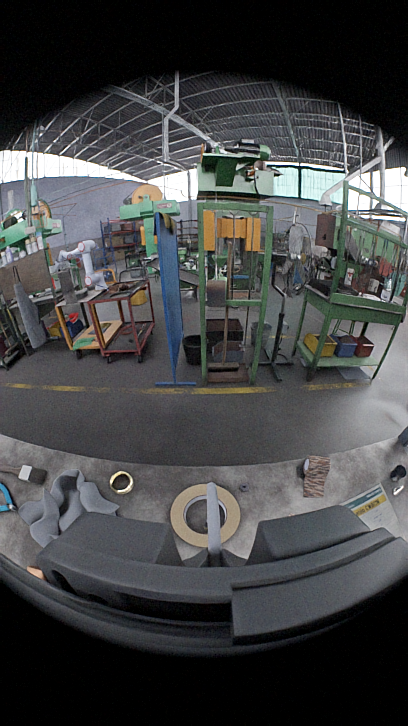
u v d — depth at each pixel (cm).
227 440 142.3
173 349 184.6
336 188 304.5
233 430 149.6
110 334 244.8
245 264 426.7
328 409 159.7
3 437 41.6
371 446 39.5
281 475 37.8
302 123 432.0
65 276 168.3
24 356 249.8
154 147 823.3
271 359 212.3
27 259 162.3
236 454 132.2
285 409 164.1
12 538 19.5
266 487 35.9
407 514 21.5
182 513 30.3
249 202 338.8
